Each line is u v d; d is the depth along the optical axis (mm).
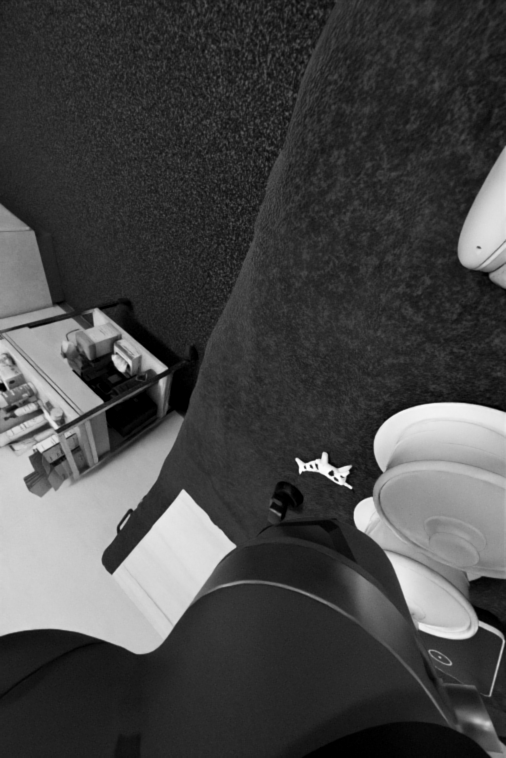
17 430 1114
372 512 287
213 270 1043
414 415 207
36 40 1018
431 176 145
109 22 821
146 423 1558
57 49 981
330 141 165
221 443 418
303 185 182
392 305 186
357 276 194
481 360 174
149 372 1283
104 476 1291
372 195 167
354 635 55
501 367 170
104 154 1089
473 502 147
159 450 1470
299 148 175
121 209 1184
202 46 707
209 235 977
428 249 160
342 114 156
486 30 115
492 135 127
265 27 616
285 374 279
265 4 597
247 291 257
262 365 287
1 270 1568
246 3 615
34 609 928
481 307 159
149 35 771
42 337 1744
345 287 202
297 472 346
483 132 128
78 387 1026
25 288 1733
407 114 143
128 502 1248
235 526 557
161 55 778
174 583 767
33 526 1080
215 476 496
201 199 926
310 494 353
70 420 981
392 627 63
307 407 283
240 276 271
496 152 129
